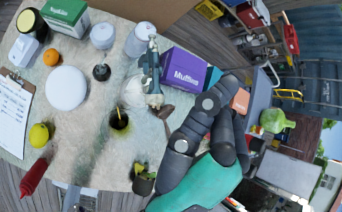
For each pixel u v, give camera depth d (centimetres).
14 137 23.4
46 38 26.3
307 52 144.6
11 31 16.1
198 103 10.6
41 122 30.0
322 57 113.8
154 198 11.6
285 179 187.9
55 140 33.2
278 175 207.5
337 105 83.8
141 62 27.4
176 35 139.7
